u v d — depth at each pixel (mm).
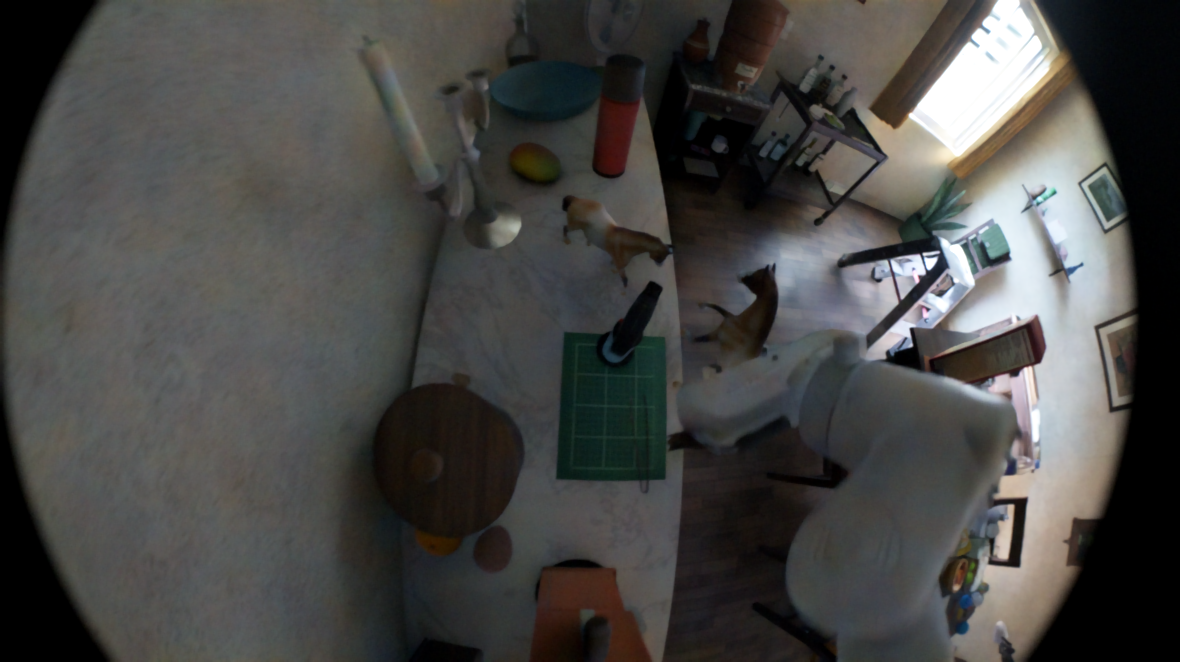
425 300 554
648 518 404
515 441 320
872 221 1765
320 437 264
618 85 399
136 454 57
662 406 460
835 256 1606
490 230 541
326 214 264
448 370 478
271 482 181
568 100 701
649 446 439
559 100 709
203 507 101
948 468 53
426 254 542
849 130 1053
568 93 700
